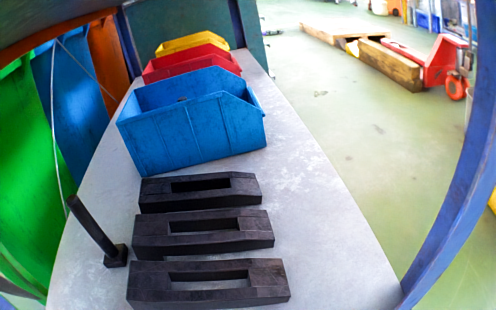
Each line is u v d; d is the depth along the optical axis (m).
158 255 0.300
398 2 4.036
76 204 0.270
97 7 0.573
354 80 1.858
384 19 3.888
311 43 2.821
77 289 0.300
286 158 0.454
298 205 0.368
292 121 0.543
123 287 0.302
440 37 1.318
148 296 0.233
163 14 1.002
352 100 1.620
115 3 0.723
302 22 3.291
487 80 0.087
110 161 0.561
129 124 0.416
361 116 1.456
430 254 0.178
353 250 0.291
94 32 1.075
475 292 0.491
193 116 0.428
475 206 0.100
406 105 1.469
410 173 1.029
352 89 1.744
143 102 0.549
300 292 0.265
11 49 0.280
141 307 0.238
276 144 0.491
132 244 0.285
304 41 2.930
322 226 0.331
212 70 0.535
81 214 0.277
